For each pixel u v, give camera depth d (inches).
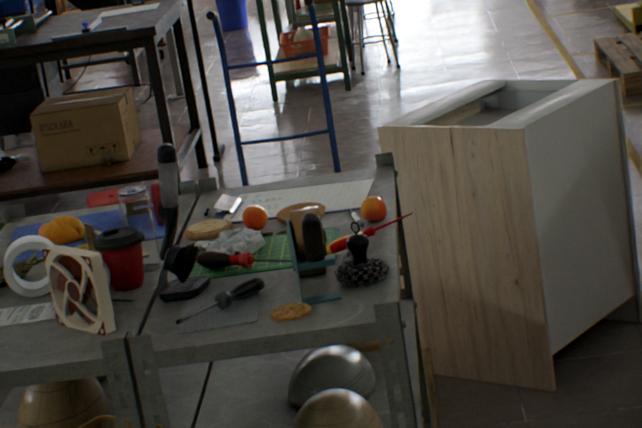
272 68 374.01
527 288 176.54
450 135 176.75
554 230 177.96
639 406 171.14
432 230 182.89
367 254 107.78
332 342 94.61
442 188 179.93
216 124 360.89
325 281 103.40
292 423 111.69
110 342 95.26
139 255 108.11
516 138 171.00
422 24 455.29
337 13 369.39
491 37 414.97
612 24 404.54
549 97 183.37
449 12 469.37
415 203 183.27
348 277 101.01
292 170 304.59
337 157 219.84
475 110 198.40
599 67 353.60
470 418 175.28
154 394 121.74
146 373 126.64
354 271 100.68
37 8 371.26
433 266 184.54
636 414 169.17
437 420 174.46
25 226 130.67
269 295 102.42
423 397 137.47
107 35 275.00
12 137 386.36
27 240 110.09
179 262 104.02
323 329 94.41
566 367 185.20
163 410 96.38
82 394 115.82
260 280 102.73
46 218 132.90
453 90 354.89
